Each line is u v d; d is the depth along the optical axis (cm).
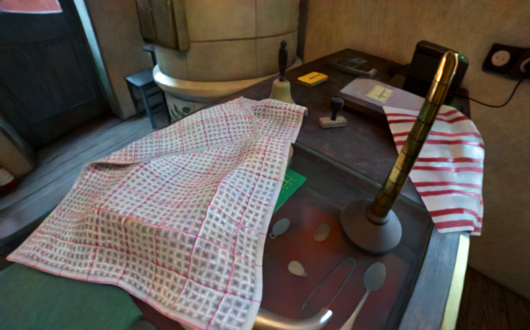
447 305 20.0
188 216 23.9
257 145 35.9
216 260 21.6
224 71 74.2
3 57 137.5
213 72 74.1
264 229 27.6
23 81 150.7
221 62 72.0
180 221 23.3
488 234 93.2
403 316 19.9
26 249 22.3
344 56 85.7
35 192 140.2
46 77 162.8
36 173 155.6
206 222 23.6
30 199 134.9
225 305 19.0
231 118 42.0
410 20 75.4
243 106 49.0
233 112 43.0
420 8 70.4
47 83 165.5
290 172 35.2
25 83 152.2
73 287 19.8
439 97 15.4
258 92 56.6
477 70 67.9
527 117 63.3
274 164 33.2
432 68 65.3
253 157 34.2
